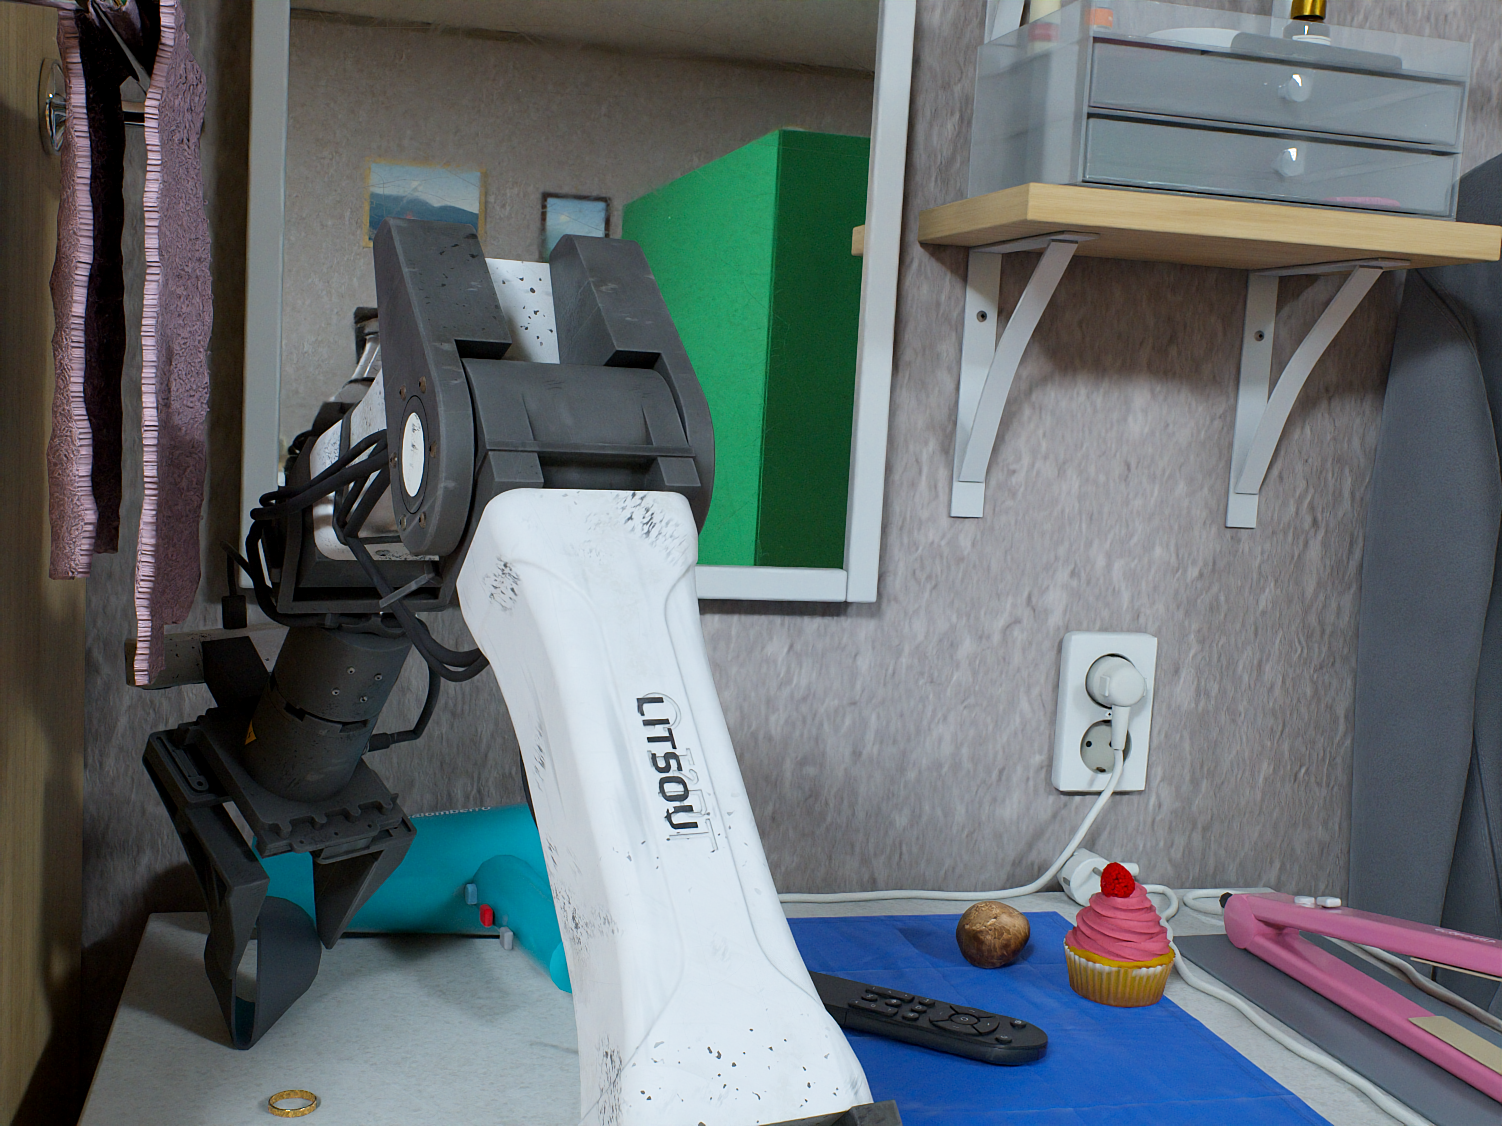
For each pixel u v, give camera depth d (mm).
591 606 464
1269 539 1222
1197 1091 855
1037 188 943
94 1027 1058
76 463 581
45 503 857
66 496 592
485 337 512
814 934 1065
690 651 469
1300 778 1254
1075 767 1194
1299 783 1254
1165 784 1226
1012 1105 823
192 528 701
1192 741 1227
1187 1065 888
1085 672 1186
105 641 1031
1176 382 1188
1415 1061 906
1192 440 1197
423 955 989
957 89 1121
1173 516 1201
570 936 444
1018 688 1187
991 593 1173
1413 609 1159
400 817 850
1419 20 1200
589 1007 427
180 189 666
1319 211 988
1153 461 1191
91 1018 1057
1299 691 1244
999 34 1115
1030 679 1189
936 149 1123
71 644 956
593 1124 405
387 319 541
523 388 501
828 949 1038
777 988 411
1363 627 1200
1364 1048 921
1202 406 1195
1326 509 1231
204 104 757
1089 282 1162
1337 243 994
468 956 991
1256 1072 884
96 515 587
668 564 483
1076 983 983
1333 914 990
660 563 482
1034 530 1175
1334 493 1231
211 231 1016
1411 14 1198
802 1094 396
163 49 574
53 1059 936
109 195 710
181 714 1047
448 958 986
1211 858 1243
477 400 491
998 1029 885
